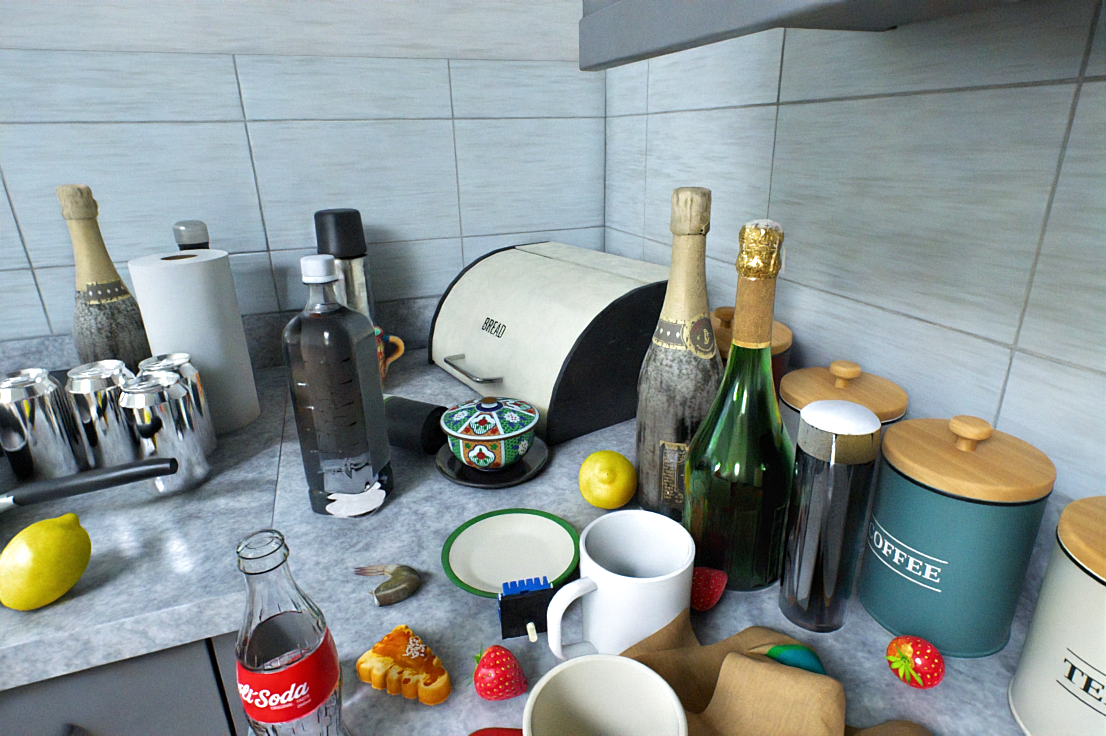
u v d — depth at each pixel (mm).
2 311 908
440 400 915
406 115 1016
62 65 845
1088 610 345
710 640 474
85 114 870
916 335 583
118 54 863
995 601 434
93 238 763
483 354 904
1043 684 378
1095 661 345
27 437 677
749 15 294
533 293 885
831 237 665
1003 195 491
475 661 430
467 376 858
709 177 859
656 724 339
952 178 529
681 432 578
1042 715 379
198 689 573
